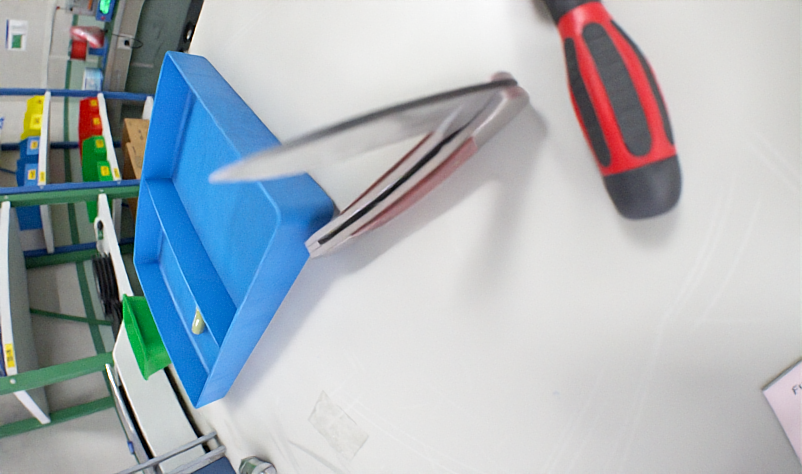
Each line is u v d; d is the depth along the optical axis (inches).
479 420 4.84
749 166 2.11
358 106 6.36
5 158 52.24
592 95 2.85
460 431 5.10
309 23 7.16
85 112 57.63
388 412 6.30
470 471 4.90
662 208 2.46
